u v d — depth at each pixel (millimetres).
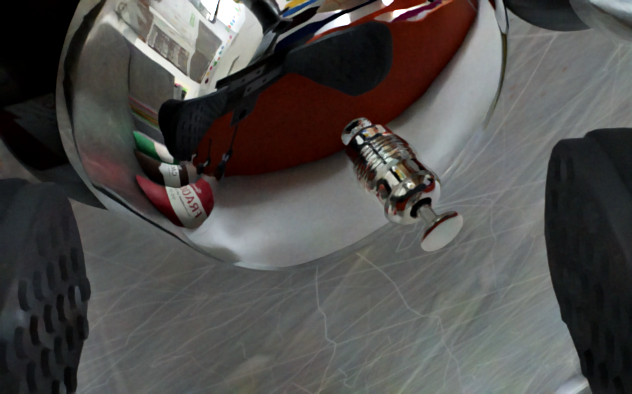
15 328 79
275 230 120
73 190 144
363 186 117
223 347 212
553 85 211
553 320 314
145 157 111
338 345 241
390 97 111
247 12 102
